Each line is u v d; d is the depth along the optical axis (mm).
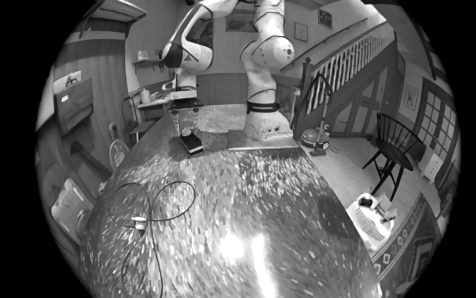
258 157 447
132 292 68
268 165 414
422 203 611
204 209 276
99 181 535
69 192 155
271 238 225
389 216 465
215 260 183
